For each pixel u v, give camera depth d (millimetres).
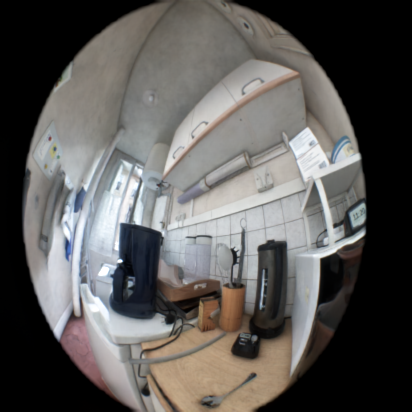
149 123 1269
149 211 2005
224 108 413
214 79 723
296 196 317
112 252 1307
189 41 335
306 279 107
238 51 352
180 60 539
